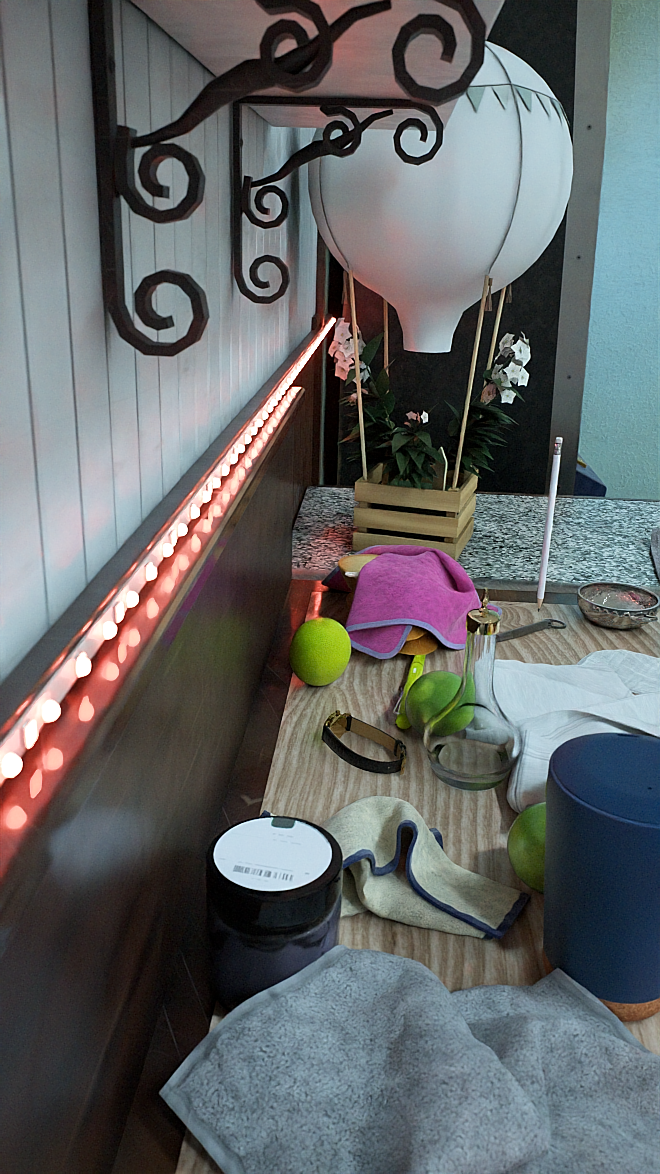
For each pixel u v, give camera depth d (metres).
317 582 1.087
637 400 2.461
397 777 0.699
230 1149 0.394
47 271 0.328
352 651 0.908
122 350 0.426
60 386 0.347
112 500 0.422
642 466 2.520
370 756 0.726
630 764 0.469
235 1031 0.428
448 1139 0.359
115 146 0.371
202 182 0.378
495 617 0.652
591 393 2.463
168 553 0.457
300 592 1.056
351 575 0.909
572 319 1.717
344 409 1.804
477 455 1.142
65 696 0.332
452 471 1.234
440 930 0.542
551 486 0.965
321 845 0.484
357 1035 0.428
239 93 0.364
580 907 0.464
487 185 0.937
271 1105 0.401
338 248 1.039
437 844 0.600
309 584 1.080
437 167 0.929
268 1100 0.402
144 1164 0.405
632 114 2.232
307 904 0.451
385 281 1.039
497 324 1.165
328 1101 0.398
